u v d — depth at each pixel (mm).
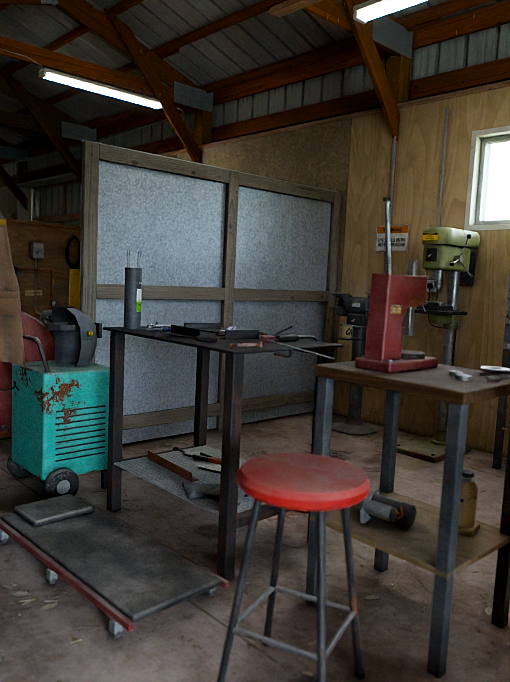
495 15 4152
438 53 4538
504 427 3737
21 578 2174
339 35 4982
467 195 4178
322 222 4919
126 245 3725
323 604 1463
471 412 4221
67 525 2410
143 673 1689
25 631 1858
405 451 3976
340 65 5149
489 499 3221
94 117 8019
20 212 9964
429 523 2041
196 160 6295
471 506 1958
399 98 4591
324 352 2472
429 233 3808
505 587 1982
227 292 4266
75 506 2530
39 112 7656
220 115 6391
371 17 3362
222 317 4280
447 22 4414
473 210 4194
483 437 4163
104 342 3696
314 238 4875
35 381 2866
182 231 3996
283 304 4717
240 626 1939
